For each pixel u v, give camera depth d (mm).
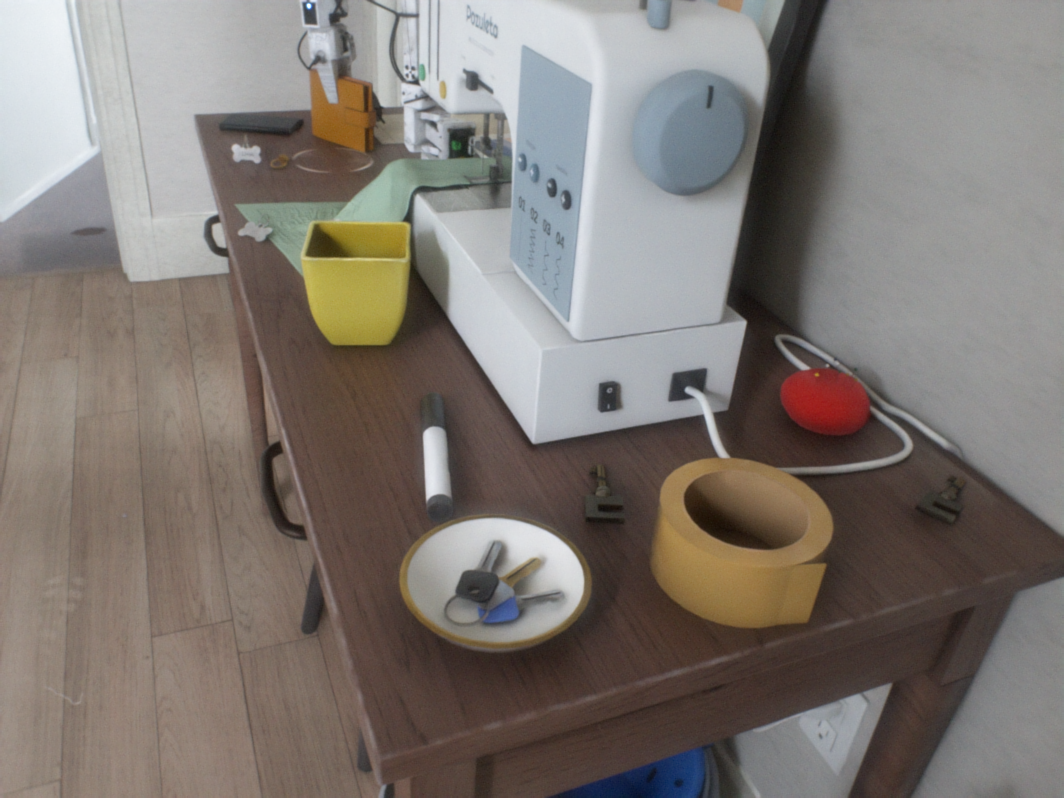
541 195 634
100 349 2195
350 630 505
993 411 674
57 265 2576
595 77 537
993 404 673
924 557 592
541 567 546
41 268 2553
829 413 685
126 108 2280
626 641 512
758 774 1067
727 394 712
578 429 671
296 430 666
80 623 1456
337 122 1243
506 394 702
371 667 483
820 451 691
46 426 1909
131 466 1814
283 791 1230
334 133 1256
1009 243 639
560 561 542
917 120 701
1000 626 696
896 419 738
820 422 689
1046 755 671
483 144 878
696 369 684
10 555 1575
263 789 1230
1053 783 668
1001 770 715
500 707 467
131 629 1454
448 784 503
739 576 508
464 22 735
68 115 3221
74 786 1211
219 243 2555
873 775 767
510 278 714
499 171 900
